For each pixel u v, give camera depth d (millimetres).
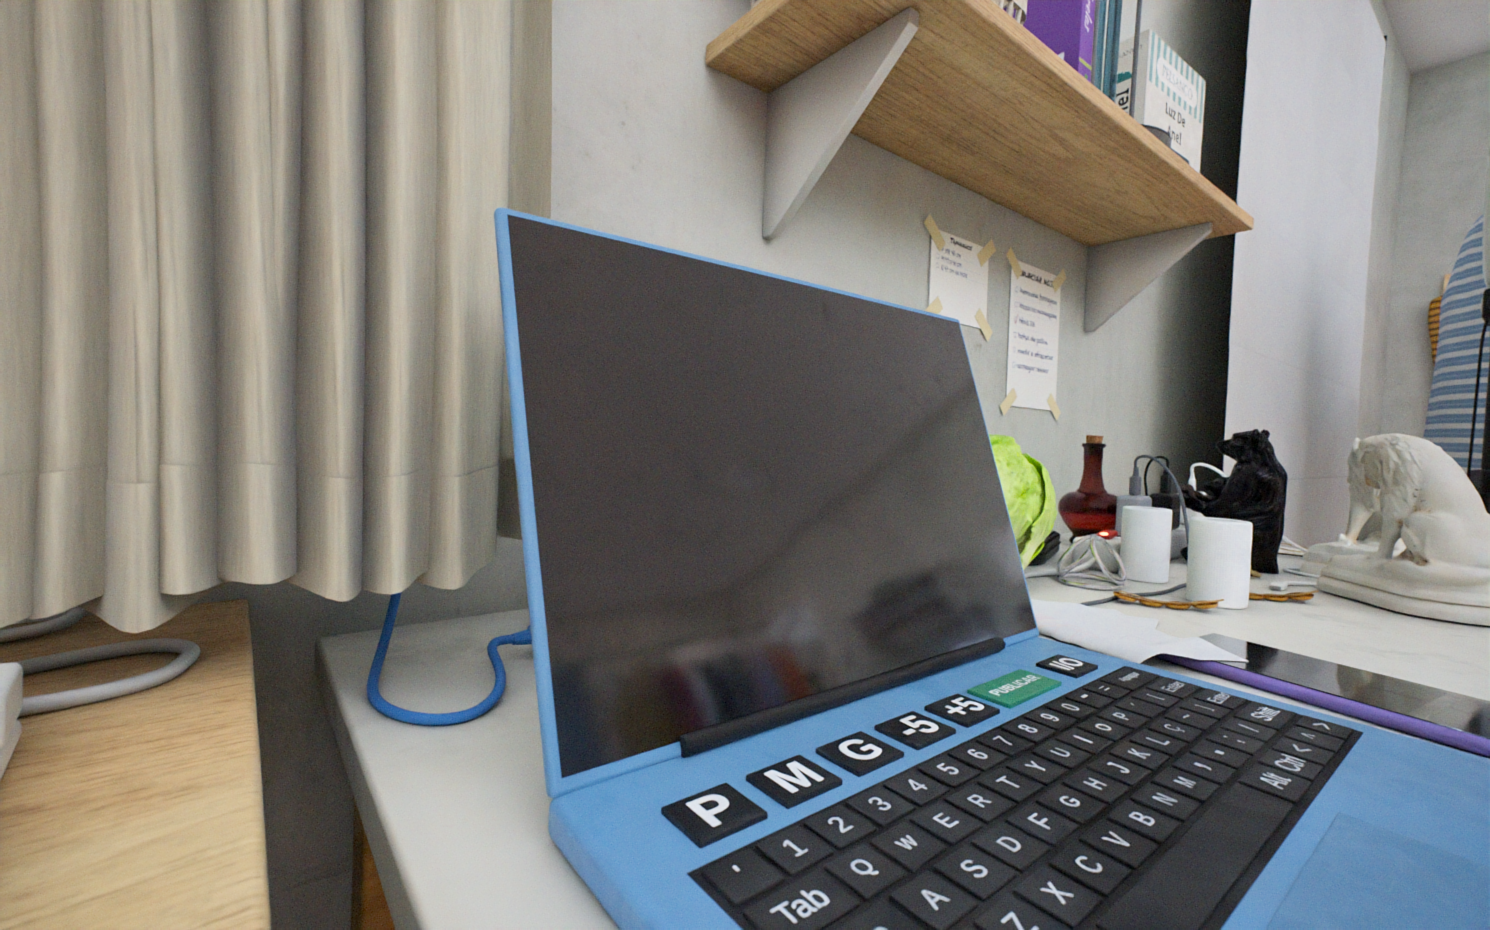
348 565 259
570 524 235
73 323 217
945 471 389
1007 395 919
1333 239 1599
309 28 257
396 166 271
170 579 223
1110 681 324
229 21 239
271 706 400
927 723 267
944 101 625
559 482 237
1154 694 309
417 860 198
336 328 256
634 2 532
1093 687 315
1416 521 560
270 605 397
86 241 220
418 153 281
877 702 293
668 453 270
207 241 240
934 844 187
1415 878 185
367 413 280
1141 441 1237
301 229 264
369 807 239
